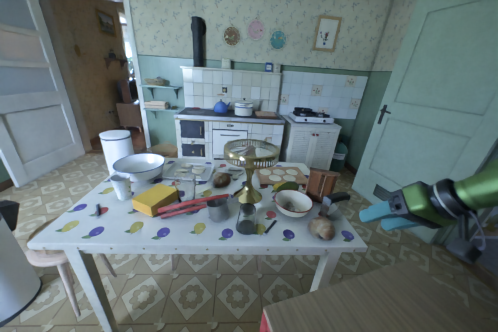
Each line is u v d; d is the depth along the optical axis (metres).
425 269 1.539
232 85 2.614
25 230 1.640
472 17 1.436
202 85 2.597
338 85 2.795
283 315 0.485
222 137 2.341
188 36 2.468
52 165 2.527
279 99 2.842
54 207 1.918
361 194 2.456
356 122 3.017
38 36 2.272
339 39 2.555
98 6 3.449
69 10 2.856
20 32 2.086
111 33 3.820
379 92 2.563
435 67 1.666
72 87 2.807
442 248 1.748
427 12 1.693
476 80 1.432
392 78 2.007
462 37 1.493
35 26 2.242
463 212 0.299
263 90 2.659
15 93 2.085
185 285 1.307
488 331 0.481
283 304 0.508
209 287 1.305
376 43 2.594
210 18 2.399
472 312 0.520
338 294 0.541
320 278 0.879
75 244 0.658
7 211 1.070
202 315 1.153
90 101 3.344
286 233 0.762
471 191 0.293
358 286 0.566
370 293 0.549
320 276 0.878
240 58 2.599
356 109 2.955
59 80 2.557
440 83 1.639
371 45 2.602
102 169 2.667
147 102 2.622
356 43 2.584
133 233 0.714
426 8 1.693
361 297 0.538
